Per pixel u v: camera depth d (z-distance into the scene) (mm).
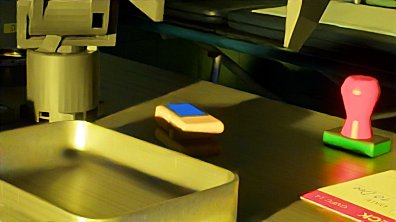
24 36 754
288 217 589
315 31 2419
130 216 488
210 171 575
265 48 2511
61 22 734
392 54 2244
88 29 745
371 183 658
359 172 685
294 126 802
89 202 592
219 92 913
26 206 513
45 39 756
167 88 921
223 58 2787
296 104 3373
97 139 651
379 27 2400
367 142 722
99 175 644
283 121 817
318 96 3291
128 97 878
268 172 676
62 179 633
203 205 528
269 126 799
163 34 2828
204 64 3704
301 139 764
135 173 627
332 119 831
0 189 530
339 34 2365
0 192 530
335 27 2419
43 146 649
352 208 607
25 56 948
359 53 2324
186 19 2794
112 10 750
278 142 753
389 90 3063
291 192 636
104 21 741
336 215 597
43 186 617
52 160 657
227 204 543
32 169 645
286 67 3385
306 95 3332
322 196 627
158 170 610
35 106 773
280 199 621
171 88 921
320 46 2416
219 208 538
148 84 934
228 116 826
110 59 1047
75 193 607
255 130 785
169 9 2827
